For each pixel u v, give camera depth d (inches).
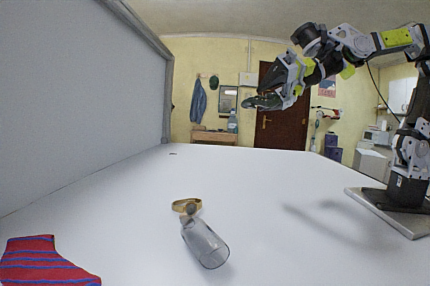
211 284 5.99
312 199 14.44
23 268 3.81
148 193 14.11
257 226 10.51
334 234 9.11
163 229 9.54
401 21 44.83
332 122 113.73
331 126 114.30
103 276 5.36
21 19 5.71
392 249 6.55
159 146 36.05
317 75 11.96
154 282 5.73
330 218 11.06
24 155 8.31
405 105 73.44
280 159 30.65
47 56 9.10
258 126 115.92
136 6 68.66
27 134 8.51
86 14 11.80
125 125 23.72
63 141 12.42
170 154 29.34
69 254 5.86
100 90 17.07
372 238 8.01
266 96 12.53
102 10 13.79
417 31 7.29
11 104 6.85
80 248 6.49
